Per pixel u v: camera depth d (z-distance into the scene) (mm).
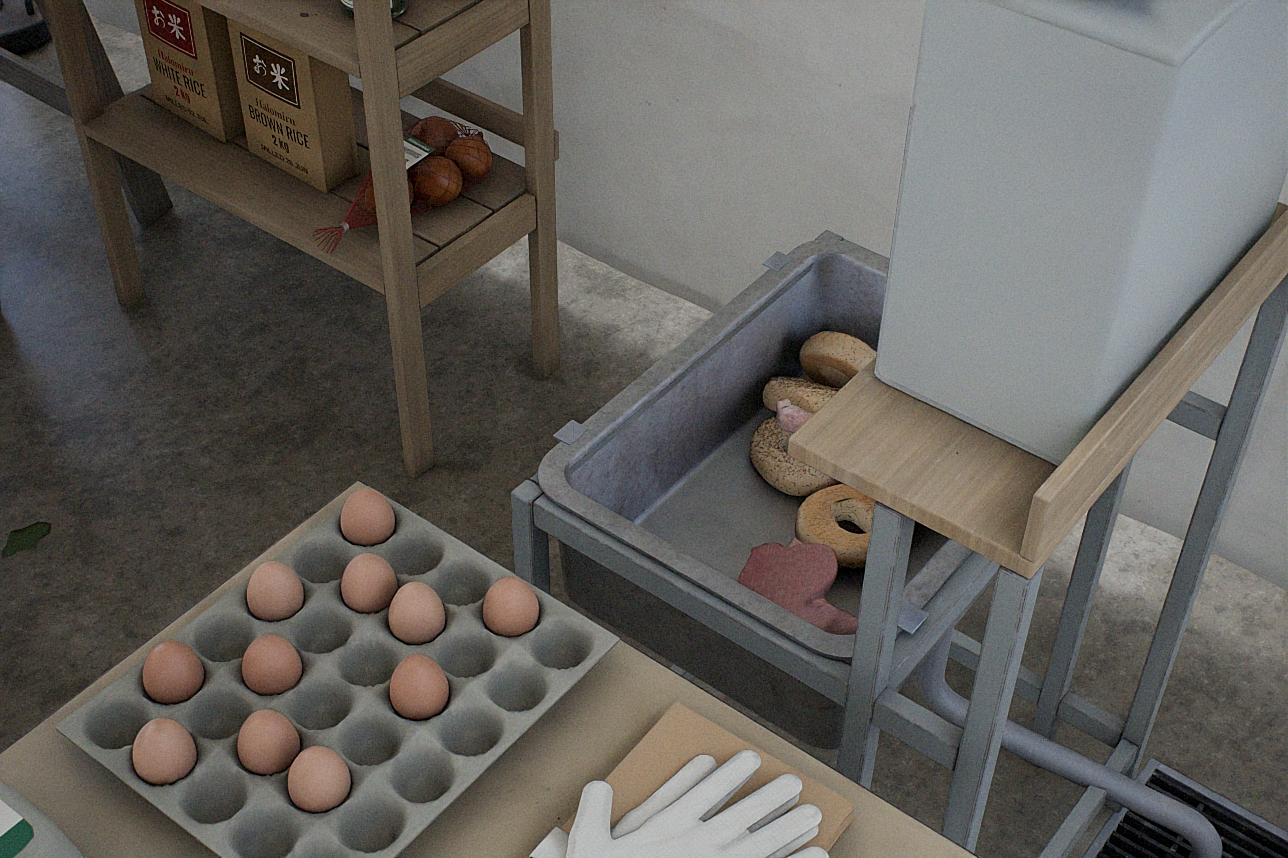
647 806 1176
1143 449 2182
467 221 2337
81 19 2423
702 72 2324
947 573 1487
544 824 1199
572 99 2503
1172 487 2191
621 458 1661
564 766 1235
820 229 2316
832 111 2199
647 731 1259
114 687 1251
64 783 1221
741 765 1192
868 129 2181
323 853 1160
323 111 2300
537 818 1203
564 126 2547
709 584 1474
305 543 1359
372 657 1294
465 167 2360
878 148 2188
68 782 1221
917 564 1698
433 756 1217
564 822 1200
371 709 1239
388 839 1185
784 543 1717
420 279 2258
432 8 2119
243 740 1193
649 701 1279
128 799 1211
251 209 2352
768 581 1638
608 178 2545
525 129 2329
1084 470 1189
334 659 1272
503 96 2605
